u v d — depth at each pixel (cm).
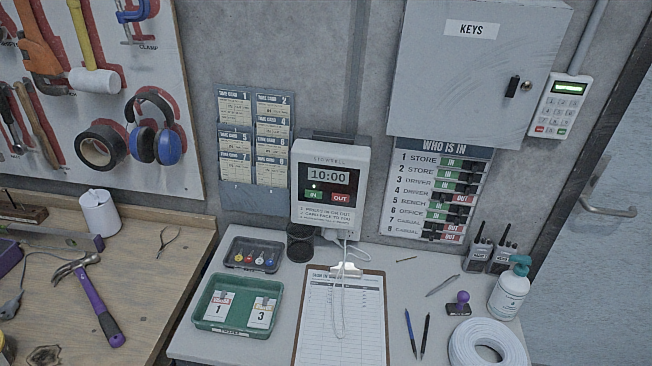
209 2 90.0
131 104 99.6
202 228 130.2
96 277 112.9
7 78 105.5
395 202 114.2
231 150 108.5
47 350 95.5
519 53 79.7
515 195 108.2
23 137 116.7
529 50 79.1
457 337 94.8
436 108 89.0
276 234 126.8
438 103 88.2
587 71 86.9
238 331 96.7
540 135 94.6
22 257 116.5
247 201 115.4
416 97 88.2
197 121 109.1
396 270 117.5
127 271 115.1
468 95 86.2
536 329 154.1
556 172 102.3
